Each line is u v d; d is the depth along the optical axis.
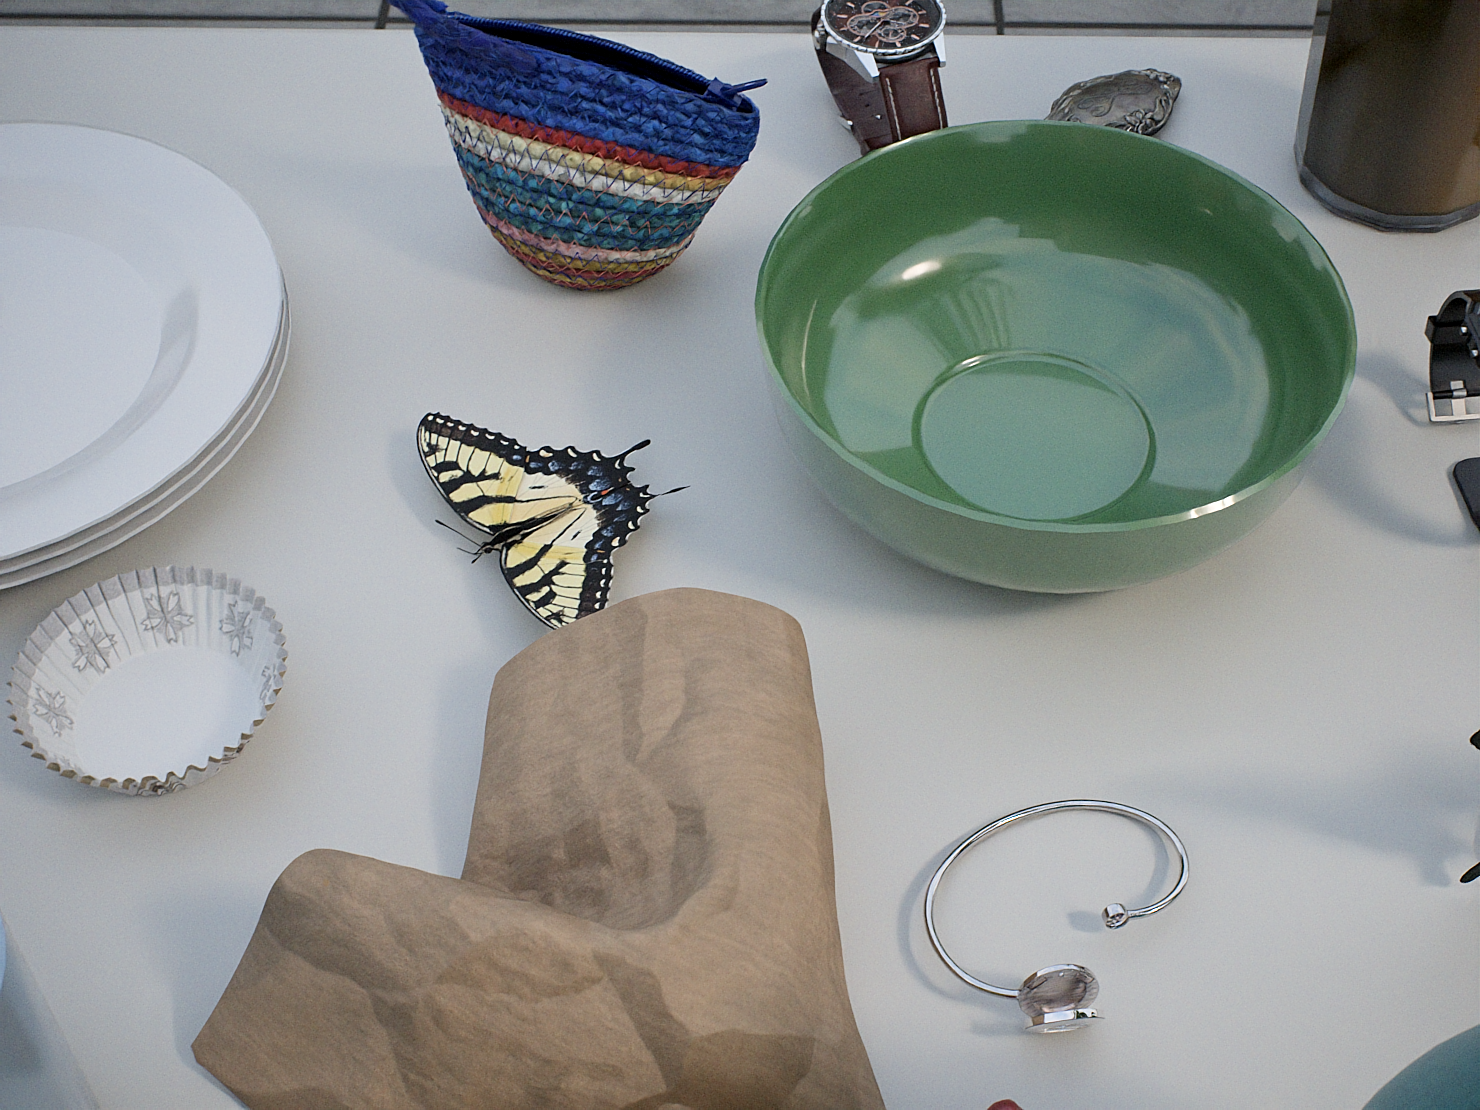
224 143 0.722
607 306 0.667
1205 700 0.565
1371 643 0.578
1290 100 0.737
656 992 0.452
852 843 0.535
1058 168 0.641
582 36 0.625
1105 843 0.535
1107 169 0.638
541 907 0.462
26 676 0.549
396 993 0.461
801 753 0.500
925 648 0.577
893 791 0.546
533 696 0.526
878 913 0.522
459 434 0.612
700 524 0.607
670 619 0.517
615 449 0.626
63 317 0.641
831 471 0.555
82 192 0.668
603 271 0.654
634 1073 0.457
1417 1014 0.504
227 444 0.605
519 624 0.582
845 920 0.521
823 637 0.579
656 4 2.026
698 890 0.462
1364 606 0.586
